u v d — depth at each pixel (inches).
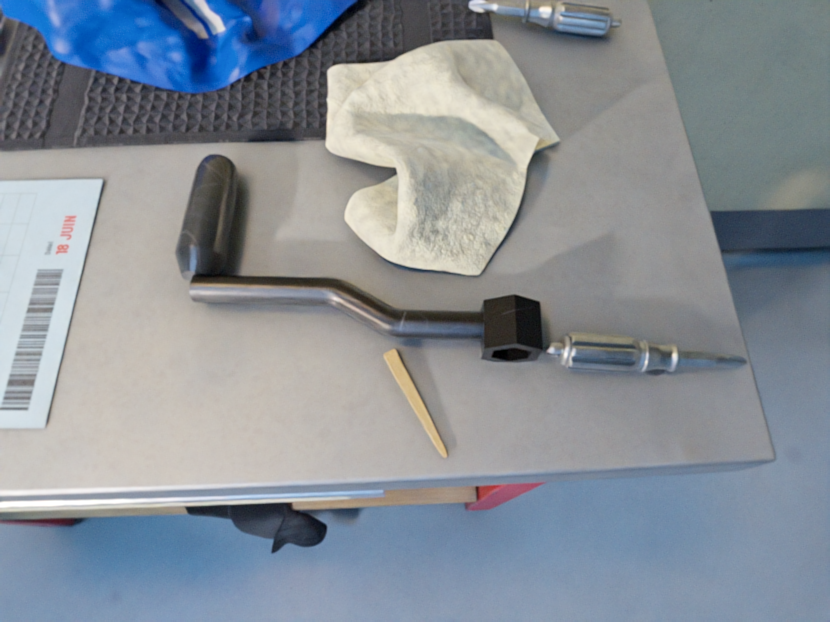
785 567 42.23
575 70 14.99
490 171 12.95
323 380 11.65
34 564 41.40
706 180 38.06
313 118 14.06
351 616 40.57
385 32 15.22
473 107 12.28
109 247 12.74
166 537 42.35
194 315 12.14
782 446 45.74
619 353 11.20
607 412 11.50
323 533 38.52
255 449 11.09
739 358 11.51
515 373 11.78
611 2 16.02
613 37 15.49
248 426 11.26
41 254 12.60
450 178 12.05
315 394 11.54
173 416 11.31
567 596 41.31
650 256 12.89
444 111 12.69
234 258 12.68
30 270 12.45
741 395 11.68
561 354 11.48
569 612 40.90
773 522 43.47
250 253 12.74
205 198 12.13
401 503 34.29
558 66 15.03
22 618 40.00
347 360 11.82
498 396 11.59
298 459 11.04
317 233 12.96
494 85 13.70
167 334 11.97
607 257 12.86
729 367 11.54
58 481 10.78
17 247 12.67
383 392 11.58
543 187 13.55
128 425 11.22
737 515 43.64
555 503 43.81
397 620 40.53
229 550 42.10
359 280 12.53
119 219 13.02
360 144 12.09
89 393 11.45
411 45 15.06
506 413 11.46
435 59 12.62
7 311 12.07
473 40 15.17
